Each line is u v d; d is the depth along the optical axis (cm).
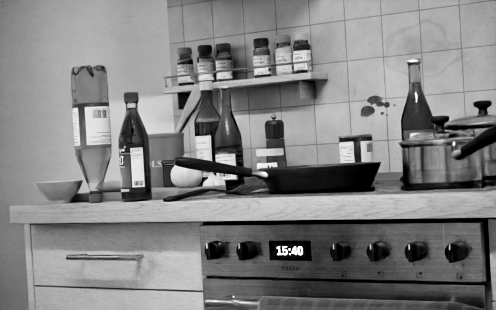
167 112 289.2
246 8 272.1
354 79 255.1
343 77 256.8
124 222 217.7
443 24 241.6
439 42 242.3
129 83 296.5
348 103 256.3
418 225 182.1
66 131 311.0
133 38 295.1
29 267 239.5
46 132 315.6
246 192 230.4
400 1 247.4
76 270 231.3
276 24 267.1
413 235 182.7
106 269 226.3
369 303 181.2
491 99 235.8
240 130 274.6
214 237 206.9
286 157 267.0
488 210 173.0
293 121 265.4
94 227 227.8
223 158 254.8
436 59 242.9
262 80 259.9
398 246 184.4
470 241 176.9
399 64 248.2
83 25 305.5
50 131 314.7
